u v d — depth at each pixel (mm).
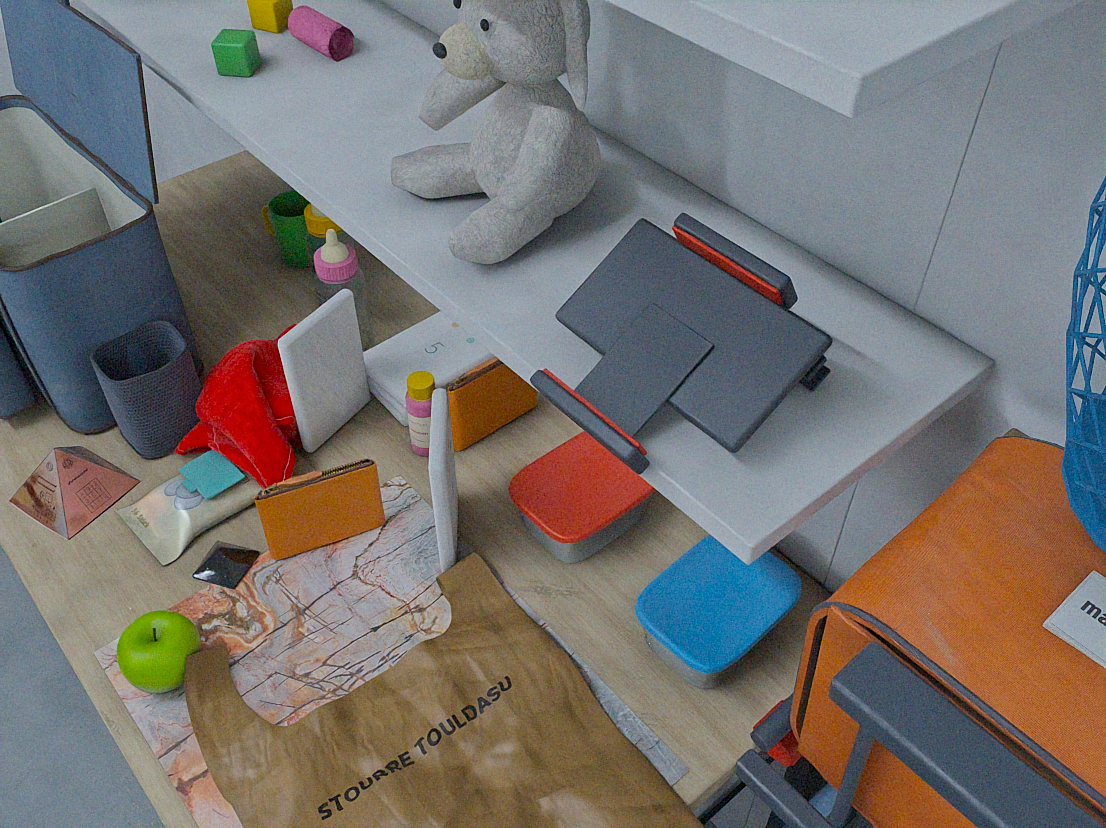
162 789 893
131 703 950
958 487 667
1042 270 693
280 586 1043
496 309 794
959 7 458
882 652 591
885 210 771
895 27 443
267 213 1516
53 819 1682
